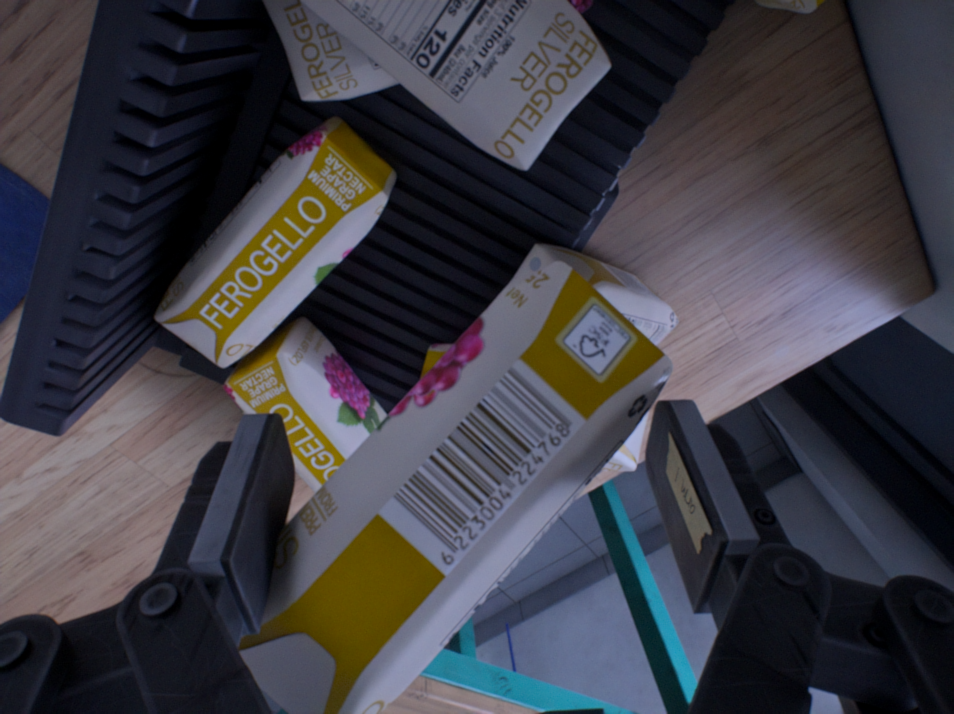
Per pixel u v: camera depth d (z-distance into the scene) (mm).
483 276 294
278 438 130
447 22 168
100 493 364
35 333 218
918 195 320
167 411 341
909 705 99
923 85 265
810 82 289
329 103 253
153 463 358
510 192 276
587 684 1662
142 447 351
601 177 266
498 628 1939
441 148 261
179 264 285
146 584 97
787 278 341
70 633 96
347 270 285
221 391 338
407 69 176
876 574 1441
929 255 348
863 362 1153
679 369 365
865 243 336
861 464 1287
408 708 509
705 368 367
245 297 242
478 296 298
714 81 284
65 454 348
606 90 250
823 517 1598
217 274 238
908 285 353
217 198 280
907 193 329
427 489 122
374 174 234
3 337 309
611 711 619
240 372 267
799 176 312
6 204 275
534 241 279
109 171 196
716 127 295
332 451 276
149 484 365
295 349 267
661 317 296
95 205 198
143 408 338
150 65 180
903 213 329
